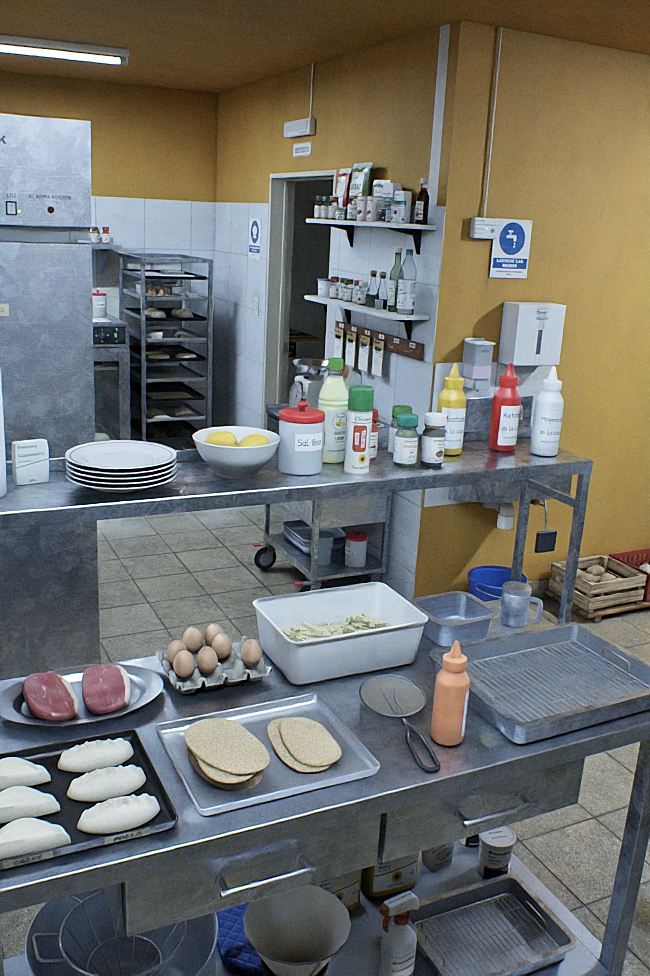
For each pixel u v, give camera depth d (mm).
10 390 2701
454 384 1939
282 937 1848
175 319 5673
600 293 4196
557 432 2004
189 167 6089
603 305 4224
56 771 1498
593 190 4014
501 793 1664
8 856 1283
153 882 1375
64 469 1716
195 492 1624
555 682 1889
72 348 2748
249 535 5238
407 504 4182
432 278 3836
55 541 2894
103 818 1353
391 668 1920
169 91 5891
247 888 1409
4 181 2542
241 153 5728
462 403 1948
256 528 5362
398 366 4154
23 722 1610
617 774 3092
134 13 3677
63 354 2741
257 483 1699
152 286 5814
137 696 1751
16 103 5511
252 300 5739
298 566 4341
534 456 2014
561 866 2623
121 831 1357
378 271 4251
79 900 1771
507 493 3834
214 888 1430
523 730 1638
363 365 4390
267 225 5421
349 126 4402
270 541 4648
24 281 2632
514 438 2033
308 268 6678
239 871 1442
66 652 3017
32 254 2620
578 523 2045
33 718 1654
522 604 2135
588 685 1882
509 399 1998
